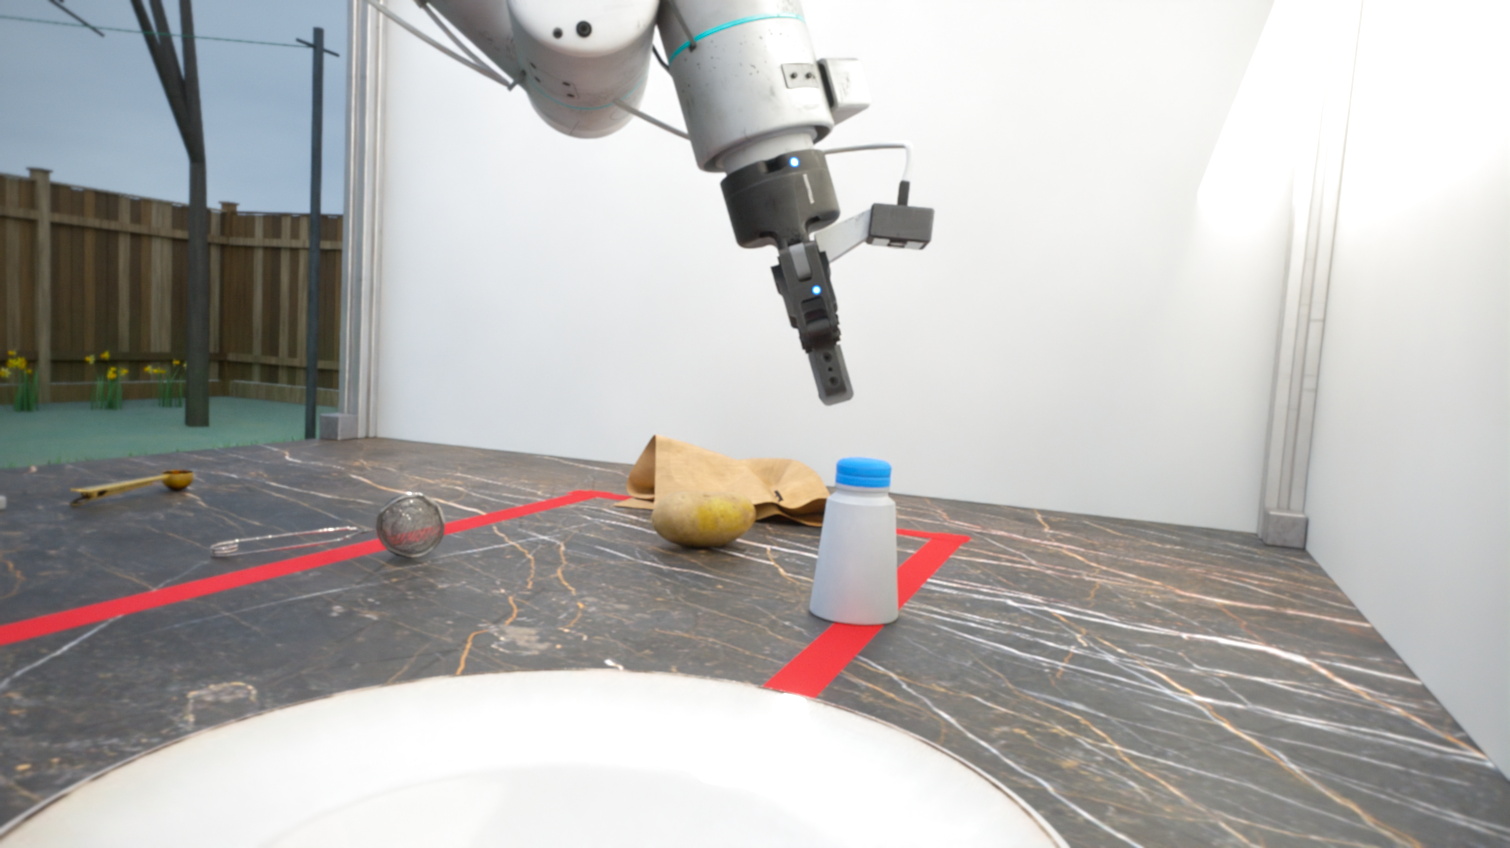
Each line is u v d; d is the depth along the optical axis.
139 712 0.500
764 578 0.844
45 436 6.802
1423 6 0.854
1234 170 1.213
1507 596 0.542
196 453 1.350
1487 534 0.579
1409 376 0.774
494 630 0.660
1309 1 1.179
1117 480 1.275
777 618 0.727
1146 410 1.259
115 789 0.306
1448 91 0.750
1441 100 0.766
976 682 0.615
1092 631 0.746
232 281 10.337
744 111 0.689
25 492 1.025
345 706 0.376
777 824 0.344
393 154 1.599
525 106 1.518
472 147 1.552
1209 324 1.231
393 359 1.621
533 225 1.525
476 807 0.355
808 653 0.650
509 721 0.391
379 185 1.599
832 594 0.726
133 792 0.309
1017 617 0.771
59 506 0.967
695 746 0.384
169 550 0.822
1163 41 1.230
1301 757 0.533
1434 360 0.713
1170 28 1.227
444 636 0.641
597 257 1.493
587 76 0.724
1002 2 1.288
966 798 0.332
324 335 10.007
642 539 0.970
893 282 1.352
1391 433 0.811
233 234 10.298
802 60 0.703
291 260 10.081
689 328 1.452
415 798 0.348
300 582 0.748
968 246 1.318
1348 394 0.989
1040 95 1.279
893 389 1.360
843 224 0.724
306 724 0.363
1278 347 1.180
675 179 1.446
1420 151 0.811
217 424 8.027
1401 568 0.747
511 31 0.797
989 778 0.336
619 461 1.501
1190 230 1.232
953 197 1.321
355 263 1.597
